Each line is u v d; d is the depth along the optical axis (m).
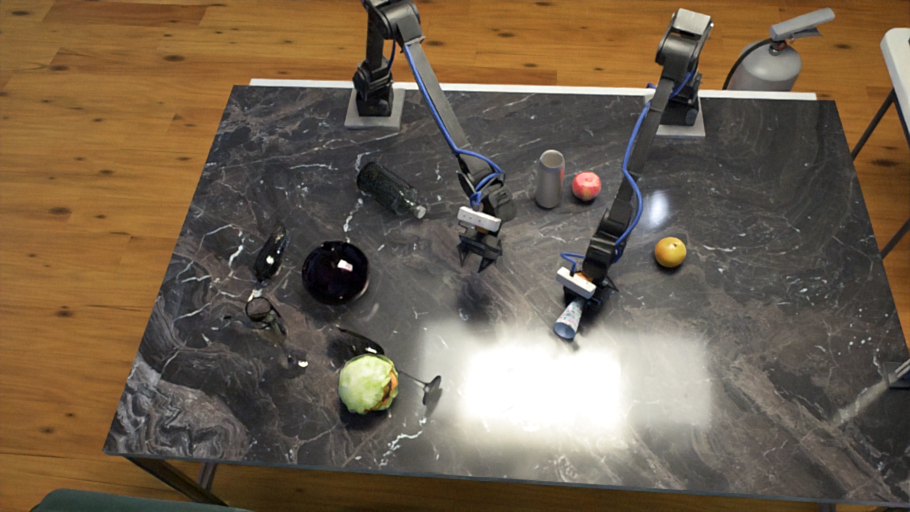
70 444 2.290
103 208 2.825
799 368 1.578
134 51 3.344
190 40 3.371
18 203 2.857
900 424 1.499
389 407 1.565
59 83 3.242
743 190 1.857
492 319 1.676
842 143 1.933
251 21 3.431
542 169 1.725
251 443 1.532
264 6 3.490
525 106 2.056
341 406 1.571
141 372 1.635
